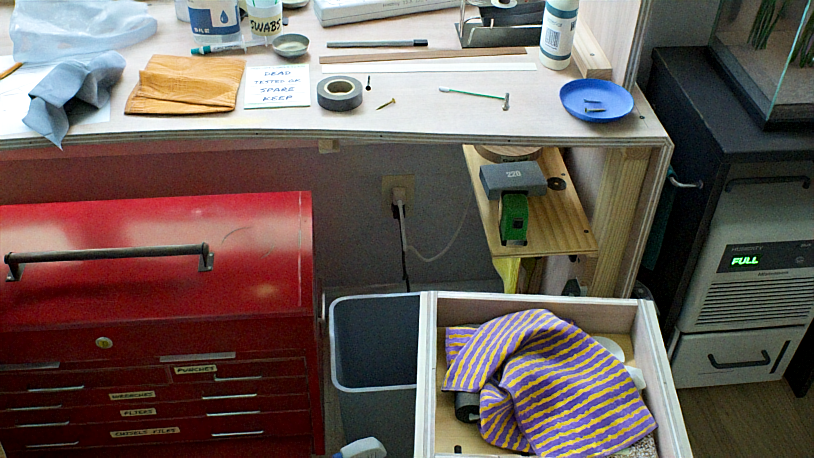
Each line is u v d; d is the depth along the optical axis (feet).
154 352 4.116
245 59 3.770
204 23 3.772
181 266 4.250
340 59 3.776
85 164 5.105
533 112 3.471
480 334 3.203
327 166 5.316
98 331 3.972
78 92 3.298
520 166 4.286
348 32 3.996
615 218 3.756
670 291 4.856
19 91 3.520
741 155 4.067
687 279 4.703
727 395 5.700
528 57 3.842
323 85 3.484
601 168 4.209
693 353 5.312
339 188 5.449
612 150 3.674
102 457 4.818
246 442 4.931
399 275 6.060
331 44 3.857
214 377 4.423
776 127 4.191
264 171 5.290
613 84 3.548
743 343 5.300
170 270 4.225
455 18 4.139
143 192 5.301
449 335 3.241
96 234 4.428
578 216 4.107
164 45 3.861
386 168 5.378
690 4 4.786
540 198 4.213
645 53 4.984
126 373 4.382
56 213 4.558
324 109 3.453
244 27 4.017
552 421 2.939
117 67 3.451
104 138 3.308
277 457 4.855
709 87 4.531
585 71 3.672
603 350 3.116
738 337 5.250
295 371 4.514
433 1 4.157
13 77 3.611
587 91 3.568
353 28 4.029
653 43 4.942
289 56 3.732
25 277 4.159
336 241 5.767
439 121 3.401
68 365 4.293
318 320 4.551
